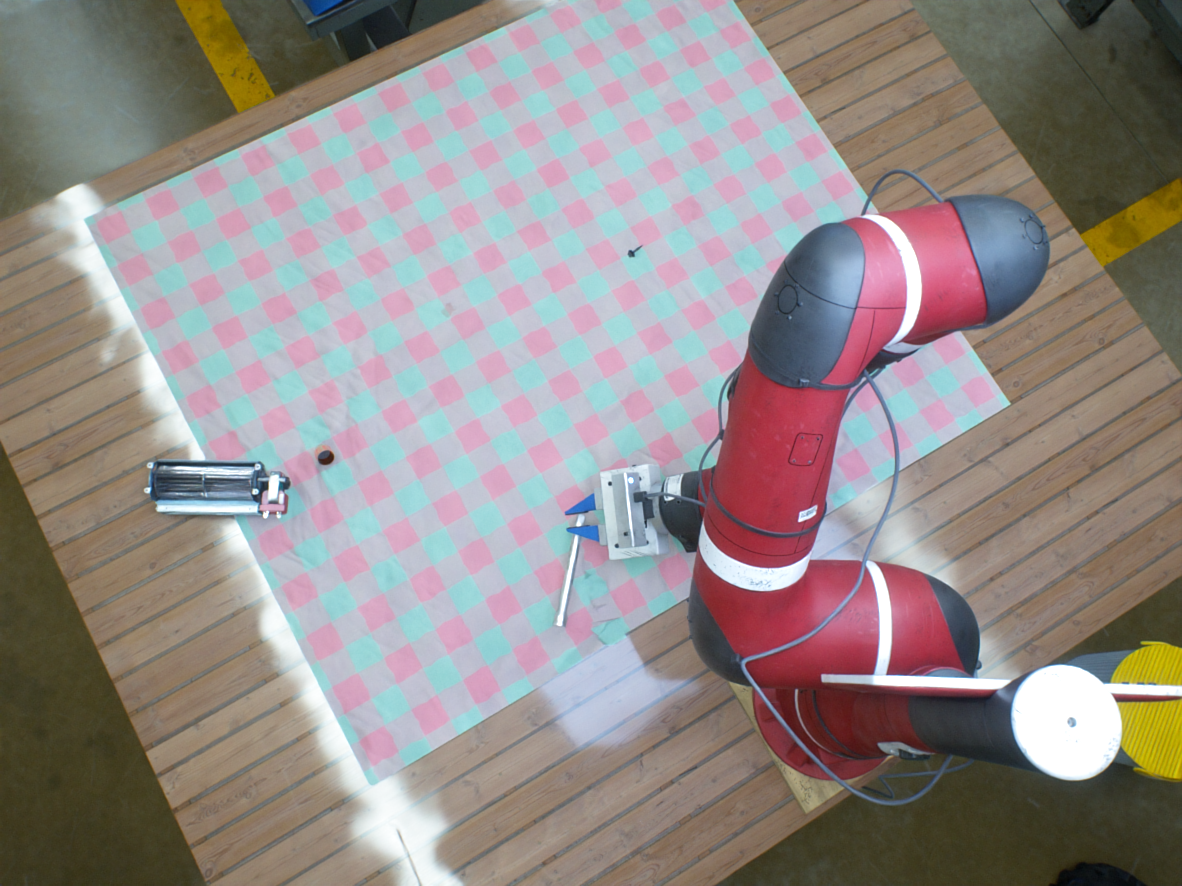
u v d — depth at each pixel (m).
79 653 2.069
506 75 1.495
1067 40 2.610
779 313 0.731
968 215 0.733
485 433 1.357
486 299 1.405
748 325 1.422
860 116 1.520
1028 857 2.097
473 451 1.349
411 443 1.346
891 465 1.385
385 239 1.417
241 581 1.287
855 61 1.544
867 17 1.565
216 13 2.460
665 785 1.261
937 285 0.714
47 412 1.324
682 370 1.398
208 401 1.342
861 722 1.042
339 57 2.074
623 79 1.507
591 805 1.249
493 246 1.425
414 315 1.392
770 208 1.470
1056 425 1.417
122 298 1.370
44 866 1.967
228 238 1.401
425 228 1.425
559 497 1.342
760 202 1.471
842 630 0.932
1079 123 2.550
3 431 1.314
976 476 1.390
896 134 1.516
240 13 2.465
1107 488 1.399
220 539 1.299
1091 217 2.485
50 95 2.376
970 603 1.345
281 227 1.411
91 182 1.409
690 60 1.523
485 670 1.280
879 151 1.507
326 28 1.556
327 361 1.367
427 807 1.235
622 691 1.286
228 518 1.306
